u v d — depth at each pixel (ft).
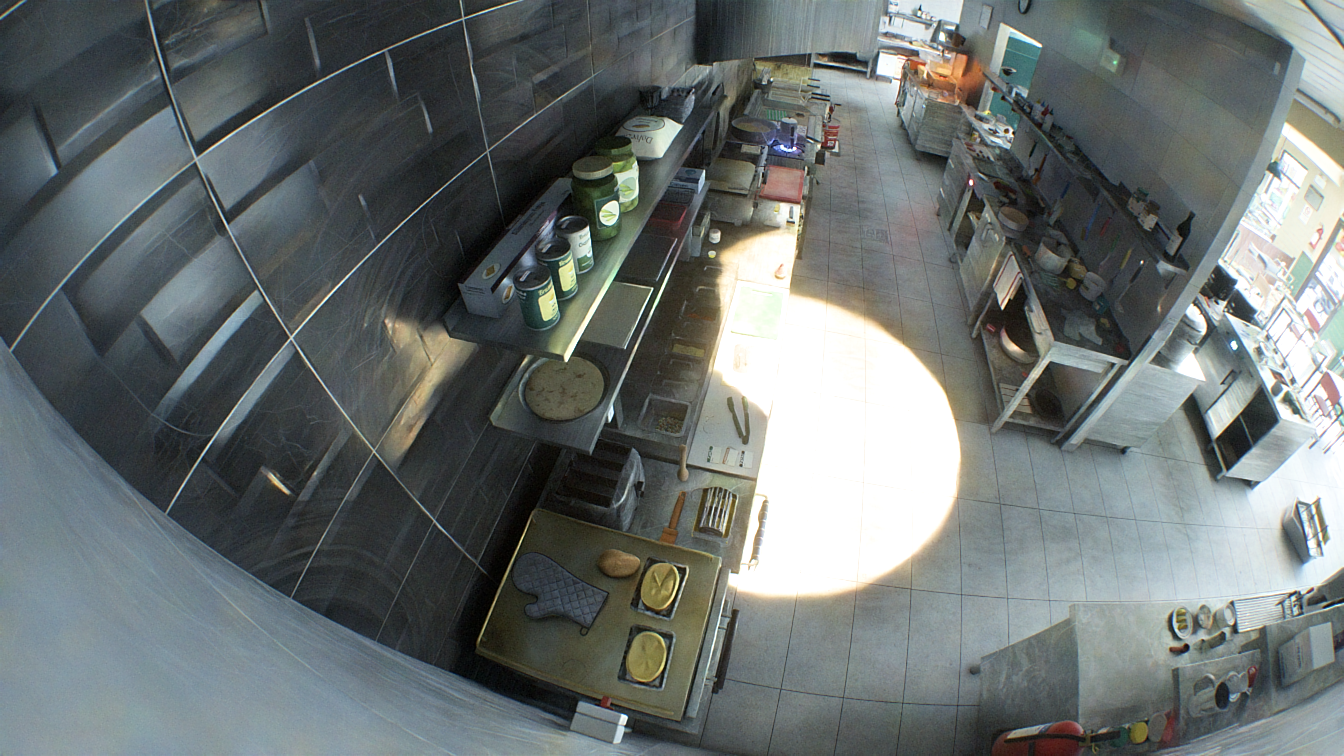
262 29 1.222
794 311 11.888
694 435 6.054
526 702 4.192
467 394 3.589
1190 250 5.344
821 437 9.390
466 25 2.509
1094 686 3.485
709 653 3.963
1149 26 5.542
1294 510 6.513
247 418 1.650
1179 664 3.314
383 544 2.733
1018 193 11.252
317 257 1.956
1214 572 6.320
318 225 1.916
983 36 15.396
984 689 5.412
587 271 3.585
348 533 2.400
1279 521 6.615
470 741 0.889
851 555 7.718
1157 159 6.121
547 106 3.823
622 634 3.964
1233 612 3.348
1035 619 6.583
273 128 1.489
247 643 0.573
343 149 1.932
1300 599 2.596
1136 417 7.794
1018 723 4.277
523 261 3.380
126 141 0.809
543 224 3.552
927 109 17.192
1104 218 8.130
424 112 2.439
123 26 0.596
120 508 0.632
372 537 2.628
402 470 2.906
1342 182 8.007
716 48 7.984
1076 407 8.659
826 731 5.742
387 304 2.551
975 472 8.751
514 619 3.993
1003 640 6.421
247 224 1.502
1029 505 8.158
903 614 6.945
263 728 0.297
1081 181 8.350
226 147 1.283
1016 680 4.757
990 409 9.834
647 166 4.813
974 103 16.775
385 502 2.750
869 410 9.842
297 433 1.983
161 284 1.129
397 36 2.010
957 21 25.556
